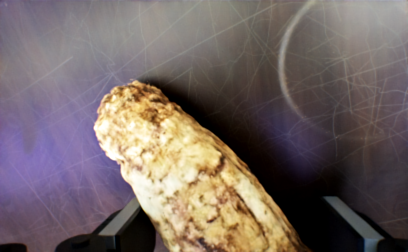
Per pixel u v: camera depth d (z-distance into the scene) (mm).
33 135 153
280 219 95
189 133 98
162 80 120
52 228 177
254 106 112
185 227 89
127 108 101
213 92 115
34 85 140
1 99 150
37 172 162
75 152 148
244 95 112
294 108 108
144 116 98
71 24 122
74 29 123
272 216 91
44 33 128
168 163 93
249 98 112
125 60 121
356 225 81
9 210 183
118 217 94
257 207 90
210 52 110
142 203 99
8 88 146
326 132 108
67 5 120
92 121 138
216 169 93
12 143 160
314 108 106
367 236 74
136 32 115
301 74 103
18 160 163
